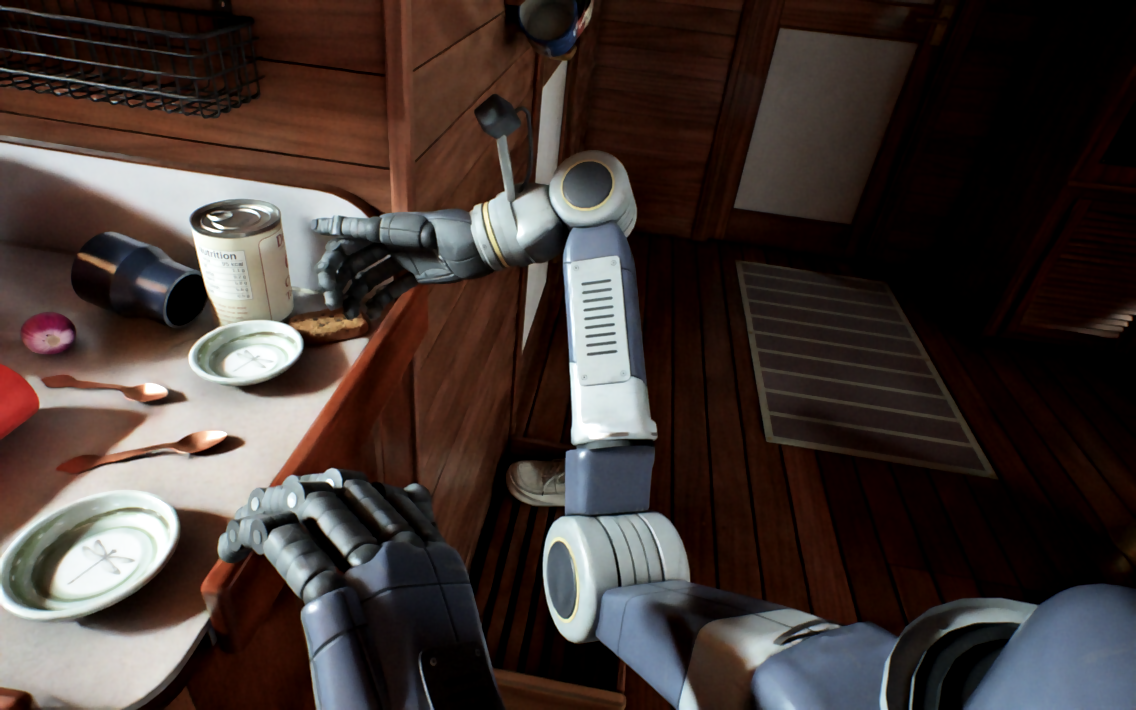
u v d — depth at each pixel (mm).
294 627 561
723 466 1899
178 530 433
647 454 514
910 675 227
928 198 2893
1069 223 2250
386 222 562
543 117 1629
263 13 592
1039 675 181
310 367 623
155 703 380
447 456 1072
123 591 393
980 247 2637
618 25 2701
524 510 1652
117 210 713
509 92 1101
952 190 2860
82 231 735
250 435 542
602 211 523
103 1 604
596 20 2541
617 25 2702
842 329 2589
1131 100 2050
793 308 2692
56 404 552
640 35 2709
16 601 387
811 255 3138
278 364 607
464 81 815
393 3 566
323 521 261
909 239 3003
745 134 2886
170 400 568
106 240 627
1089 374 2483
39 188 713
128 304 623
